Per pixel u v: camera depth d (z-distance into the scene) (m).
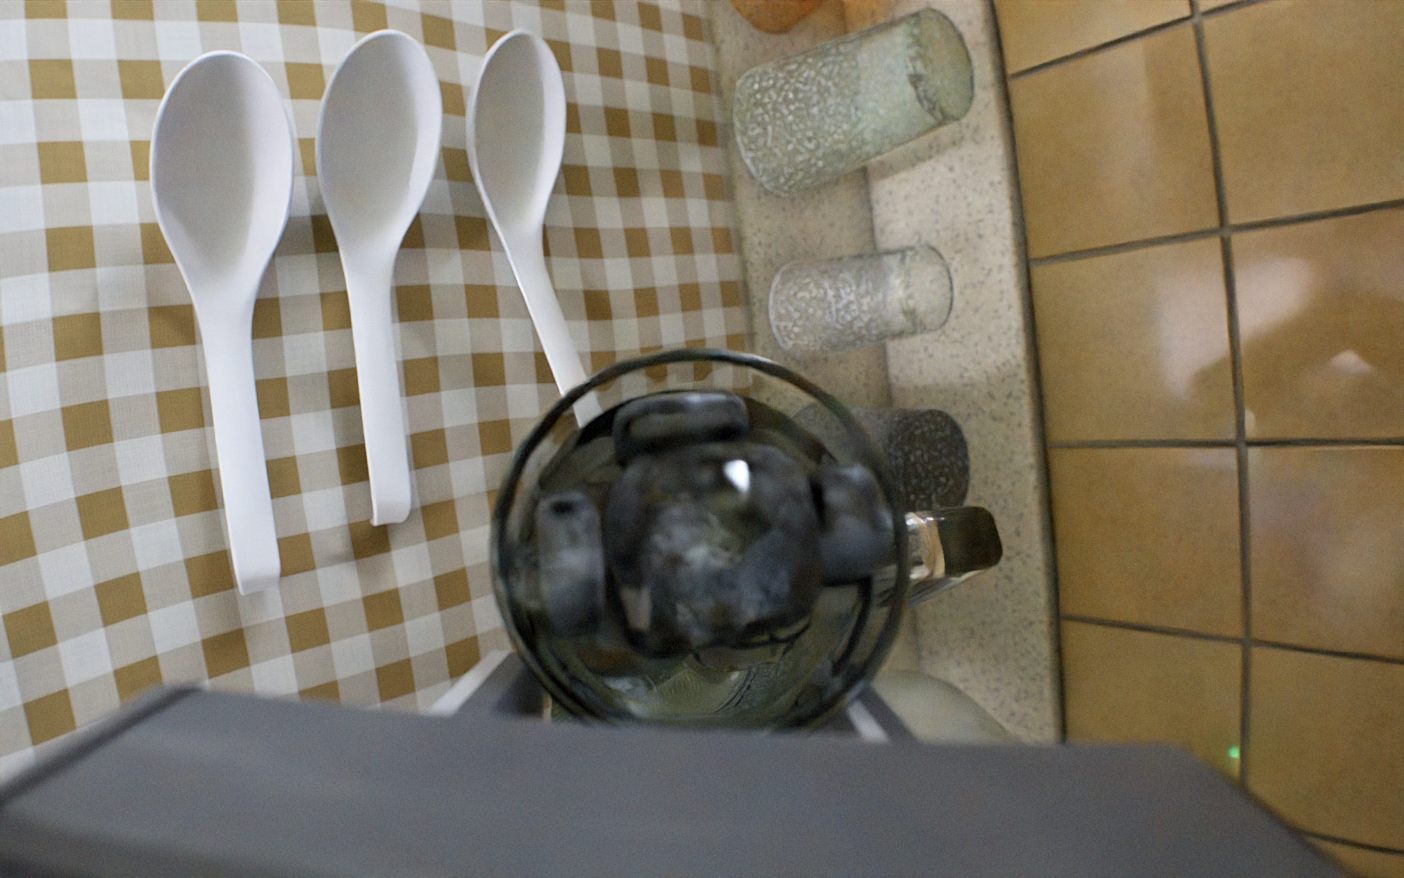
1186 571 0.410
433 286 0.317
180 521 0.254
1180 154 0.376
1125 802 0.053
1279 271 0.351
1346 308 0.332
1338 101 0.317
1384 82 0.300
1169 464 0.409
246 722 0.056
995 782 0.056
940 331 0.490
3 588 0.218
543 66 0.309
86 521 0.235
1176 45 0.366
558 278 0.356
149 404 0.248
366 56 0.261
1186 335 0.391
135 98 0.243
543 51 0.303
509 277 0.340
